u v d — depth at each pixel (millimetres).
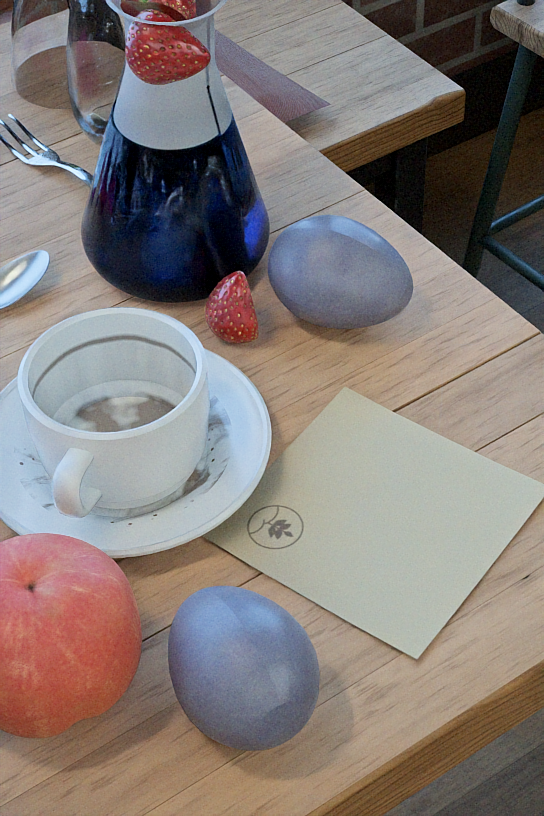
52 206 853
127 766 591
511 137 1644
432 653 625
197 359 665
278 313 781
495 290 1897
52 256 821
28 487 680
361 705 608
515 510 678
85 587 566
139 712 609
